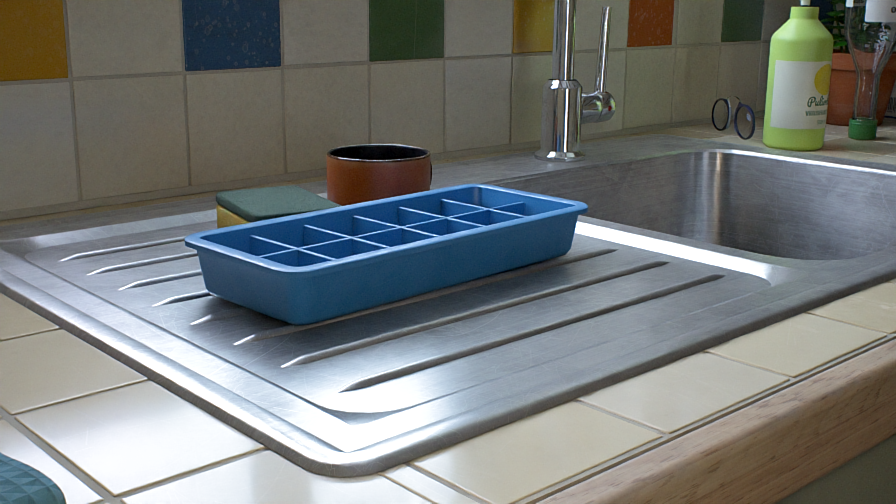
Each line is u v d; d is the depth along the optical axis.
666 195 1.178
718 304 0.620
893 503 0.668
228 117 0.947
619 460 0.424
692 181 1.202
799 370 0.522
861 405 0.515
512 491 0.396
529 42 1.186
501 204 0.787
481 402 0.472
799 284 0.662
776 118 1.210
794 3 1.538
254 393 0.479
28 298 0.613
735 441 0.444
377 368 0.530
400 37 1.061
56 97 0.840
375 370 0.527
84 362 0.523
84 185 0.869
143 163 0.900
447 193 0.782
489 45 1.146
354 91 1.036
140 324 0.573
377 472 0.411
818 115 1.199
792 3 1.535
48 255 0.737
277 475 0.407
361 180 0.808
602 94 1.139
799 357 0.540
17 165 0.829
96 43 0.853
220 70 0.935
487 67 1.150
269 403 0.468
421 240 0.630
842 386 0.504
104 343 0.540
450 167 1.063
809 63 1.181
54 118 0.842
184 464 0.415
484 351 0.556
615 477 0.407
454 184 0.975
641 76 1.333
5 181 0.825
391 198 0.750
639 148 1.197
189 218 0.839
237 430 0.446
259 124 0.970
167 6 0.888
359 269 0.598
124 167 0.890
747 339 0.567
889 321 0.599
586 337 0.579
